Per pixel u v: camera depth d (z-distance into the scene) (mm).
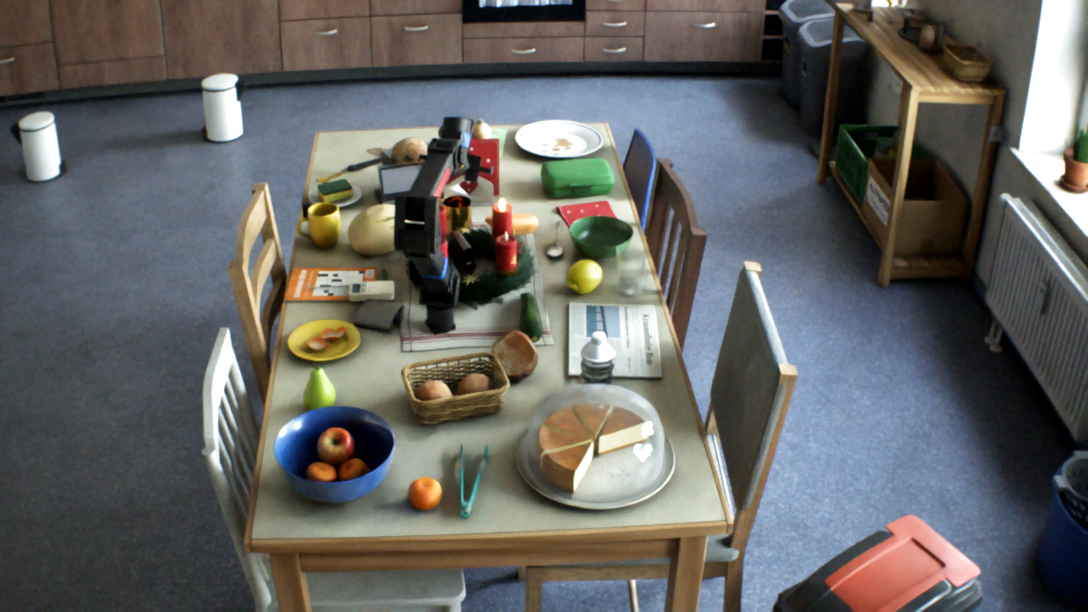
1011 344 4021
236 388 2530
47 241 4577
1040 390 3796
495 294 2794
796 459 3515
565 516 2207
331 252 3002
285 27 5661
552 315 2771
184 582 3045
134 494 3330
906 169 4080
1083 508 3043
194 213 4761
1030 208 3725
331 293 2827
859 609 2346
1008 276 3789
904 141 4019
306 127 5463
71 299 4209
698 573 2304
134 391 3746
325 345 2637
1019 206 3730
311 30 5684
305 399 2428
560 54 5869
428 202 2379
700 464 2334
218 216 4737
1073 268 3395
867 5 4527
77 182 5021
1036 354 3604
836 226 4729
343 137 3582
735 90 5903
